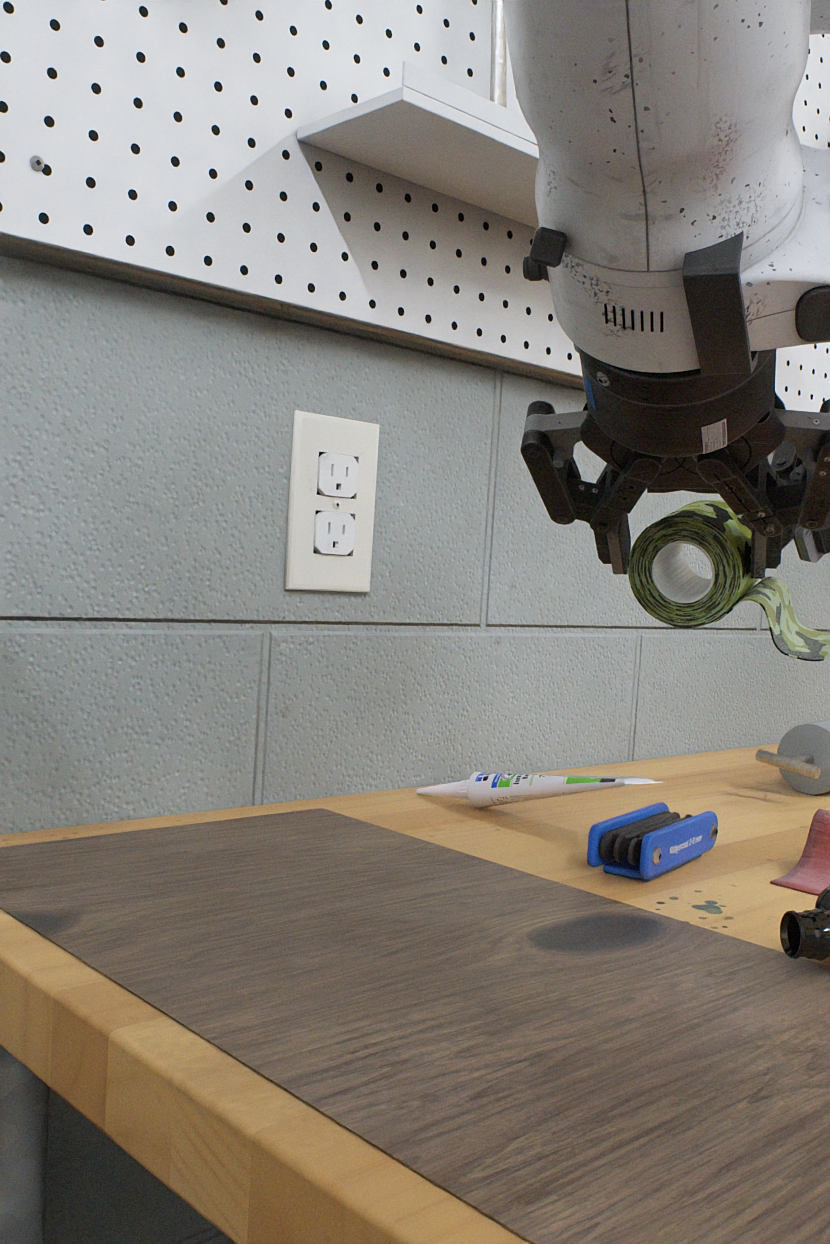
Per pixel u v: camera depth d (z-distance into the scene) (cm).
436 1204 28.8
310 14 70.0
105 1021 38.8
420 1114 33.3
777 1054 39.1
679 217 34.4
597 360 42.0
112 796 67.9
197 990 41.8
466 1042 38.7
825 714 127.4
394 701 82.8
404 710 83.5
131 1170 70.8
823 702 126.9
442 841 67.7
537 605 92.6
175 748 70.6
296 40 69.5
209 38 65.4
